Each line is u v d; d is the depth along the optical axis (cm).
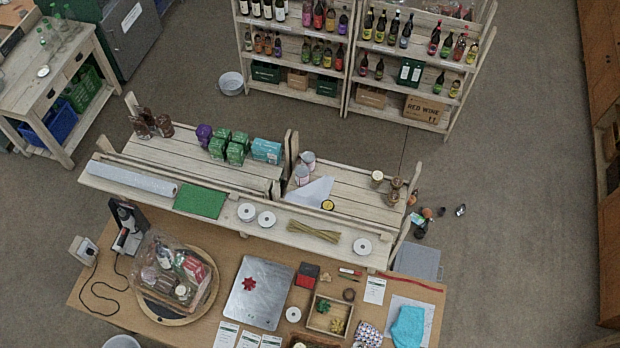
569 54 472.6
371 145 400.5
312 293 239.7
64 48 340.8
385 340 227.2
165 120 243.3
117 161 222.9
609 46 402.5
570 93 441.4
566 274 339.5
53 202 363.3
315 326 229.8
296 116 415.8
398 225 226.8
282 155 247.3
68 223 353.6
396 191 227.1
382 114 397.4
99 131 403.0
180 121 410.4
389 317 233.5
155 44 464.0
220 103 422.3
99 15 352.7
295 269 246.5
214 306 234.5
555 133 413.3
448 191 377.5
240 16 344.5
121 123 408.2
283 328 229.5
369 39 335.1
